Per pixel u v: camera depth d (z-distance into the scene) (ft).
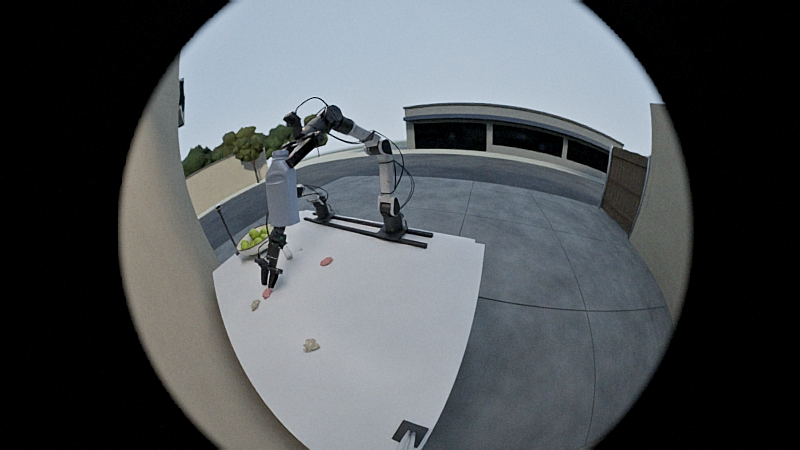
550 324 2.745
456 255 2.225
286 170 0.899
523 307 3.440
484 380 2.153
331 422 0.571
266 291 1.694
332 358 1.101
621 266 2.974
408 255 2.315
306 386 0.814
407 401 0.792
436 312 1.511
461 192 11.140
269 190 0.913
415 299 1.675
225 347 0.940
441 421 1.557
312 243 2.743
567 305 2.981
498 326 3.178
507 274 4.551
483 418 1.425
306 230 3.194
